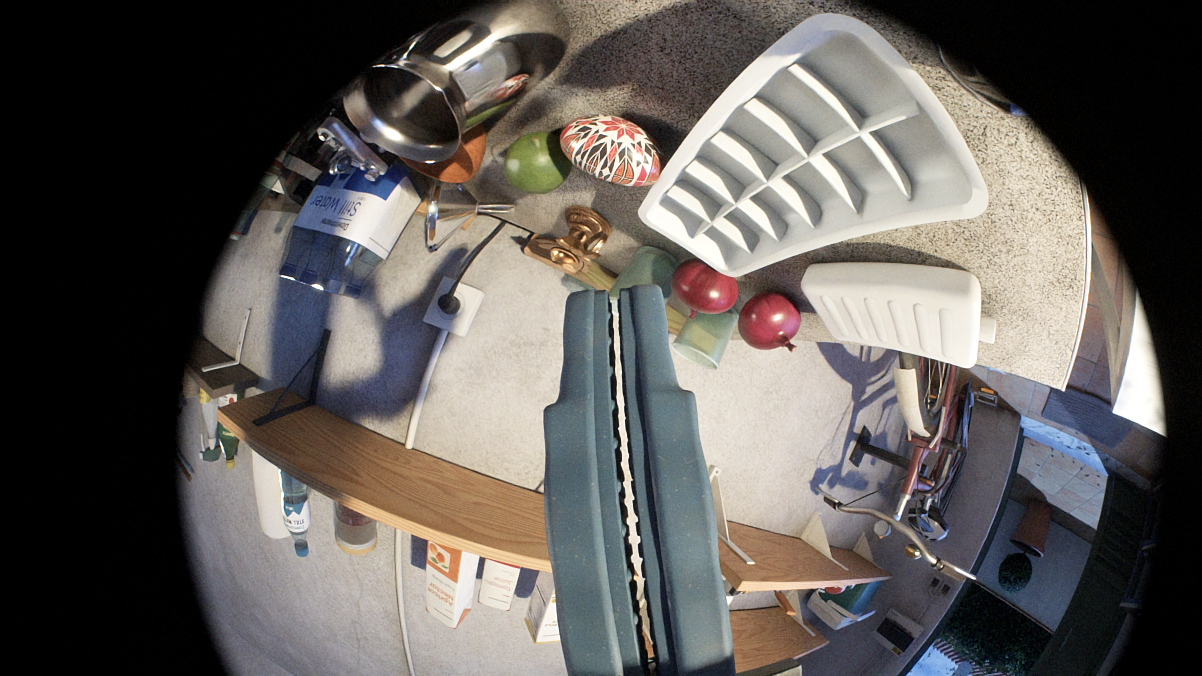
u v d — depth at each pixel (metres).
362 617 0.383
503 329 0.414
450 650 0.541
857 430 0.990
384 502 0.240
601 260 0.390
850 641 1.367
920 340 0.164
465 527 0.313
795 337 0.371
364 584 0.382
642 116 0.099
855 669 1.241
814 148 0.078
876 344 0.216
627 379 0.057
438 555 0.322
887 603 1.287
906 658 1.015
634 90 0.073
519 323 0.423
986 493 0.959
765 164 0.110
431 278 0.314
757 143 0.099
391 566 0.415
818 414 0.841
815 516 1.015
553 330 0.455
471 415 0.436
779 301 0.262
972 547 0.951
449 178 0.134
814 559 0.793
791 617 1.097
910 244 0.113
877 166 0.071
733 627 0.874
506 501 0.436
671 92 0.073
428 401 0.388
